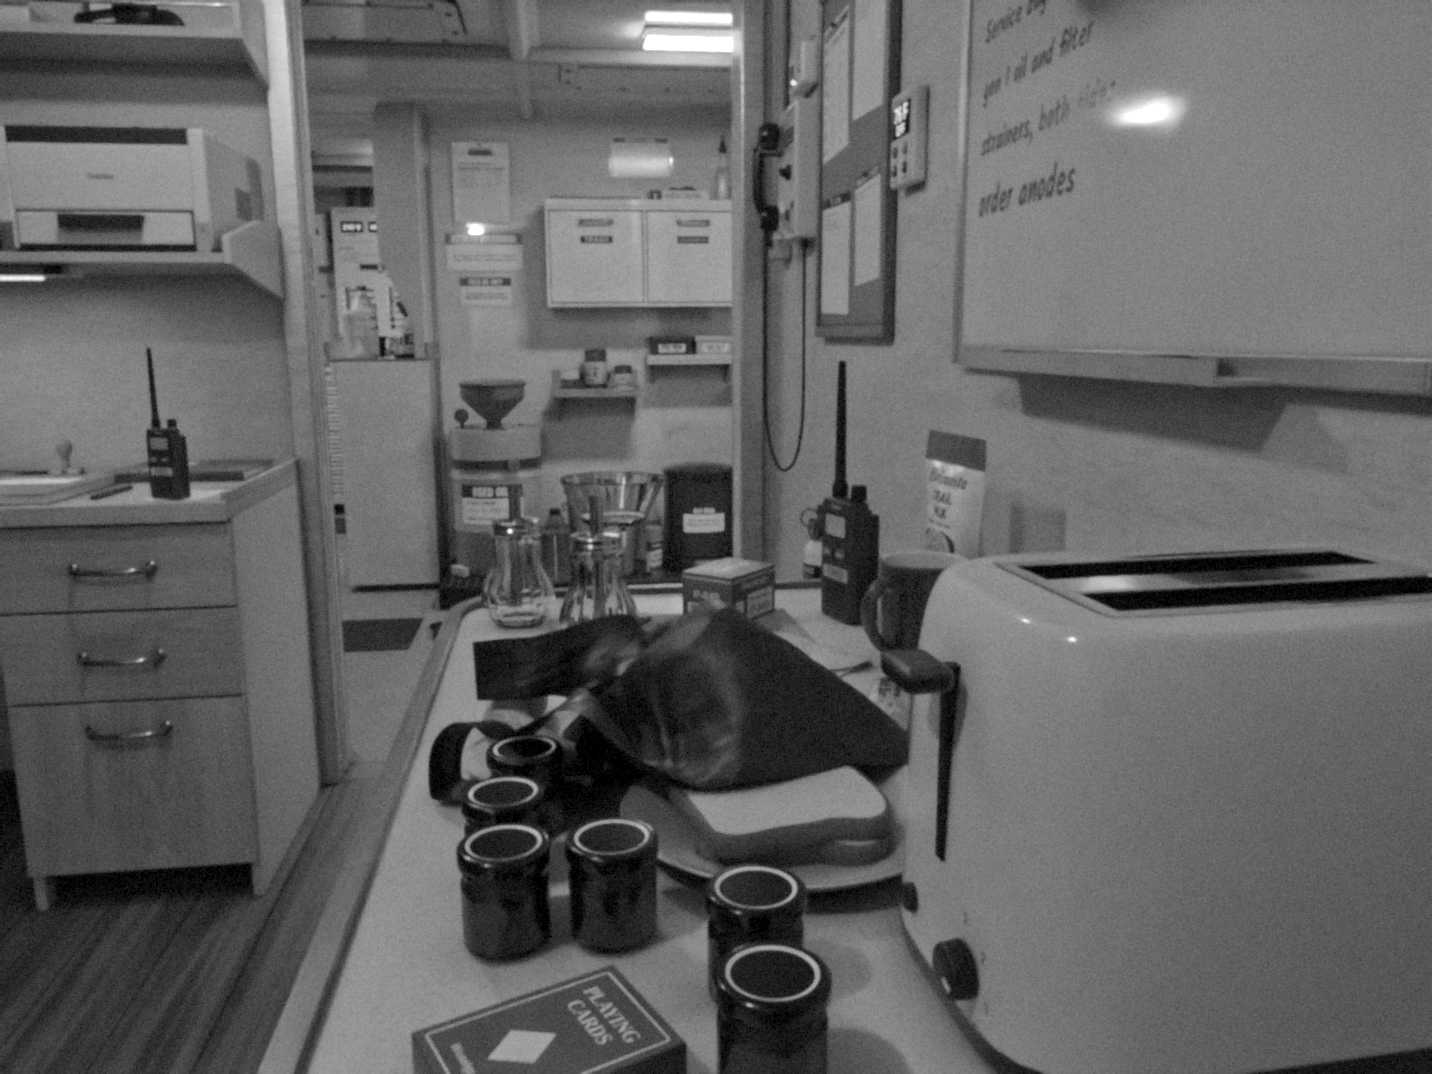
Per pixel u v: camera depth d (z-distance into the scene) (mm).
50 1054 1608
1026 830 412
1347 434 695
